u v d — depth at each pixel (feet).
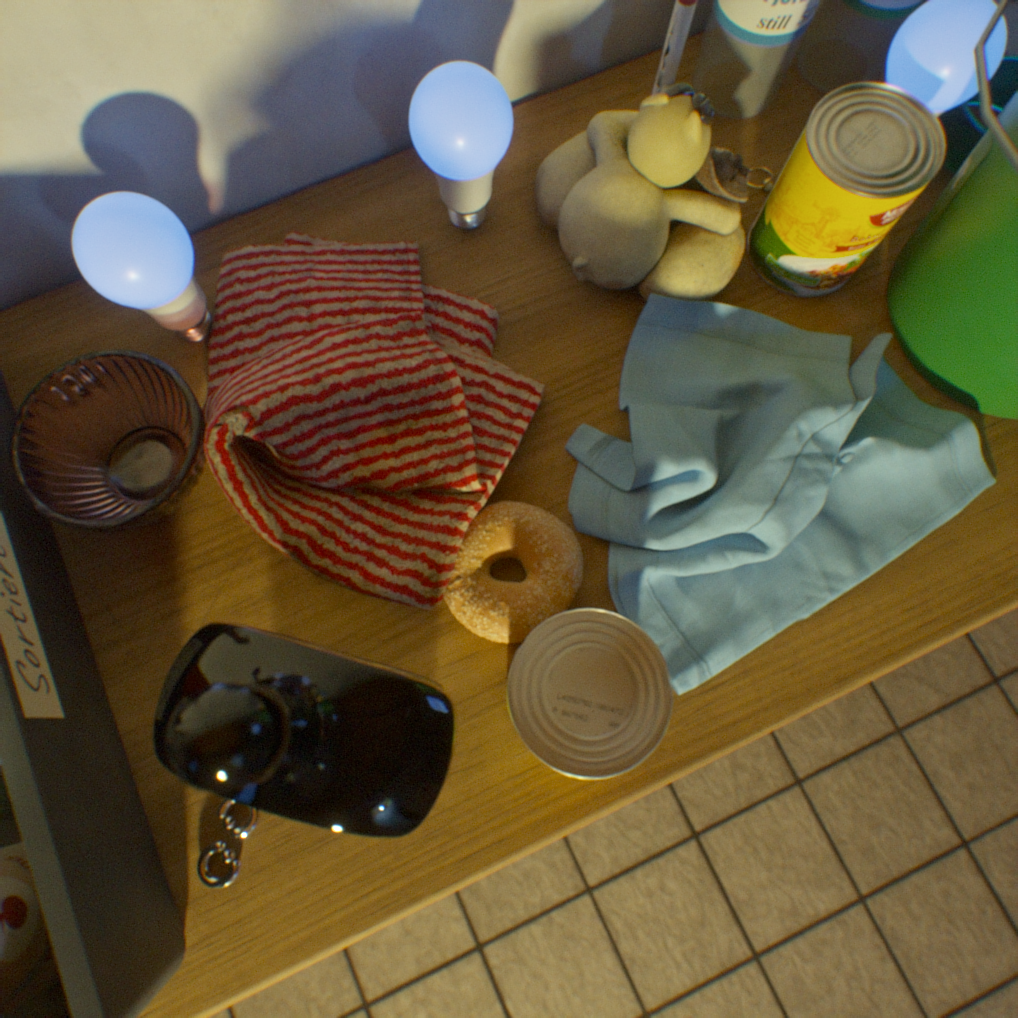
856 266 1.537
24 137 1.316
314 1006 3.893
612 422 1.546
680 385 1.532
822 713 4.231
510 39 1.589
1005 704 4.231
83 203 1.494
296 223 1.675
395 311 1.511
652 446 1.361
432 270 1.641
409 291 1.550
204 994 1.290
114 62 1.265
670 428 1.391
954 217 1.325
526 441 1.538
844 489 1.482
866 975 3.898
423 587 1.356
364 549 1.406
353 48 1.443
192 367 1.589
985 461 1.515
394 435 1.425
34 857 0.983
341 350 1.387
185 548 1.490
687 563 1.406
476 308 1.572
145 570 1.479
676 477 1.409
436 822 1.355
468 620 1.383
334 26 1.383
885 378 1.543
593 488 1.483
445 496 1.422
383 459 1.415
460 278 1.635
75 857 1.070
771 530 1.372
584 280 1.630
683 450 1.363
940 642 1.428
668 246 1.501
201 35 1.288
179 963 1.265
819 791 4.127
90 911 1.050
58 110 1.298
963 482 1.492
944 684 4.263
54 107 1.290
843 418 1.422
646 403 1.539
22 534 1.341
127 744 1.396
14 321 1.622
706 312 1.549
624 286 1.541
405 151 1.722
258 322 1.519
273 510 1.345
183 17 1.247
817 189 1.342
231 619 1.453
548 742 1.071
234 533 1.496
